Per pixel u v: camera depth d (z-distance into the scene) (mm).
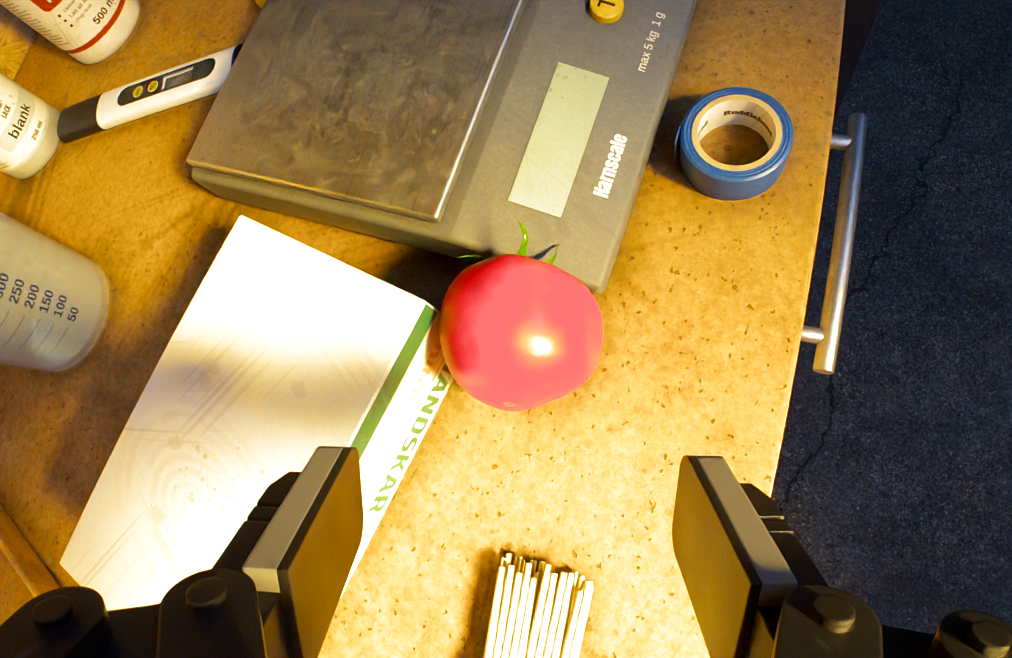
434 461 264
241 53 306
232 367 233
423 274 289
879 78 1153
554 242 251
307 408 219
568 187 254
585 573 235
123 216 358
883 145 1118
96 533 232
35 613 65
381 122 267
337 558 102
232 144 289
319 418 217
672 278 256
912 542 938
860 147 350
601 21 268
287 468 215
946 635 64
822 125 255
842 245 339
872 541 956
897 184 1092
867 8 610
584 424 250
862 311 1055
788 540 91
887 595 928
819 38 266
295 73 290
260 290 239
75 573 230
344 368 220
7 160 371
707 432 236
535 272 207
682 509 111
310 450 215
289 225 319
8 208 397
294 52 294
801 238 246
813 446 1021
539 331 198
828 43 264
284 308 234
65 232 371
